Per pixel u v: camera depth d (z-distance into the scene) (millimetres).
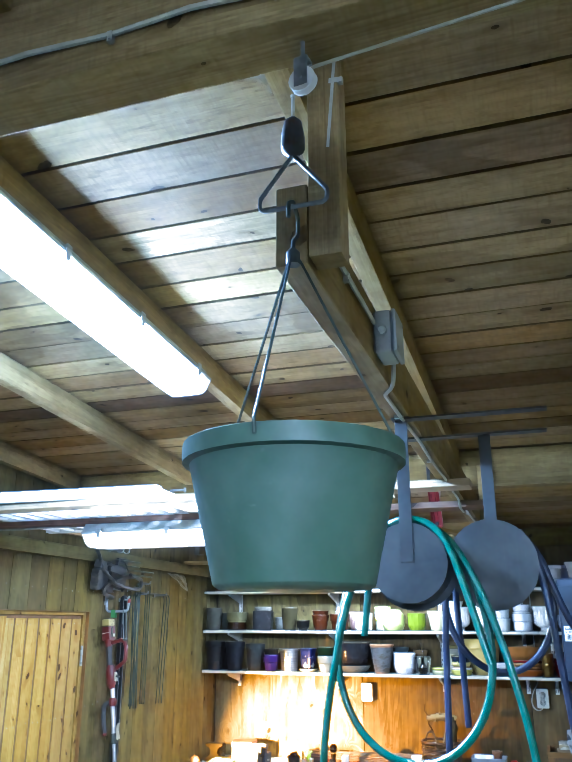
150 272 2137
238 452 743
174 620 5386
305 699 5679
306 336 2508
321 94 1044
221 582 758
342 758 4975
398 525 1632
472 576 1549
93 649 4394
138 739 4765
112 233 1952
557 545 5448
